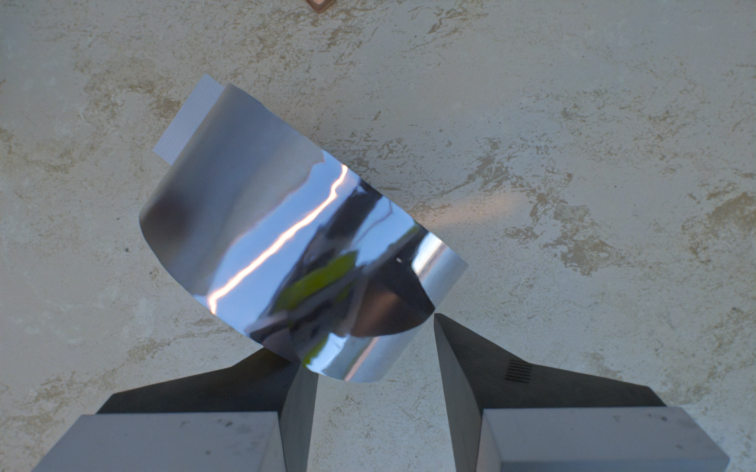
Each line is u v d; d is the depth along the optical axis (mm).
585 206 183
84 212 192
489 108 182
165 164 189
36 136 191
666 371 186
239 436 68
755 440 187
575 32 179
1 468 202
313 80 184
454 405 100
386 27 182
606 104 180
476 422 78
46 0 187
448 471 193
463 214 185
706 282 183
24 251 195
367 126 185
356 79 184
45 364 198
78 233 193
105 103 189
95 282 194
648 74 178
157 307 194
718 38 176
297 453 89
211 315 193
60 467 63
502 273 186
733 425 187
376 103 184
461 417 92
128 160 190
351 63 183
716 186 180
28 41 188
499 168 183
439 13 180
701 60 177
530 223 184
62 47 188
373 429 193
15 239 194
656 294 184
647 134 180
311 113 185
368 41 182
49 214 193
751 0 175
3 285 196
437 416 192
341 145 186
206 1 184
